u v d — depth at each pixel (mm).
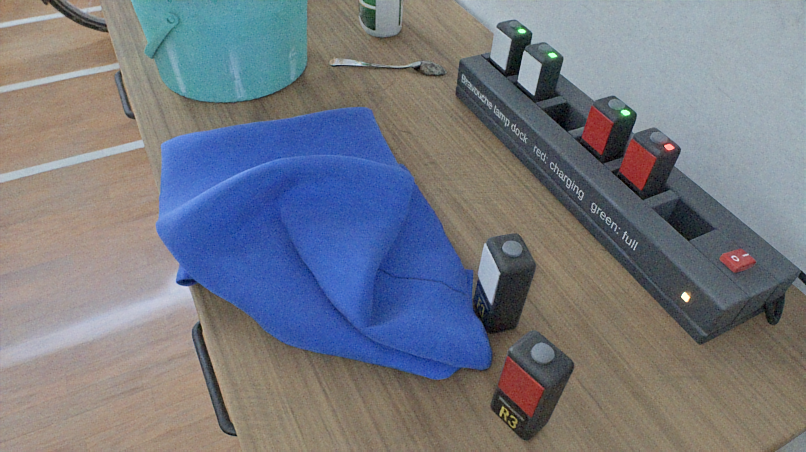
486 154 580
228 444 1276
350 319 397
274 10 572
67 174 1860
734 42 482
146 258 1633
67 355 1409
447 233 502
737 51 482
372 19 714
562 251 493
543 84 559
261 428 374
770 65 460
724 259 425
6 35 2450
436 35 745
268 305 400
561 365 331
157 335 1461
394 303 421
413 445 371
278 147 542
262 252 439
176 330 1474
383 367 409
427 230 480
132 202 1784
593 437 380
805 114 447
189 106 614
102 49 2399
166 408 1327
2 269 1582
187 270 420
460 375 407
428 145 586
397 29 731
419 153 576
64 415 1303
